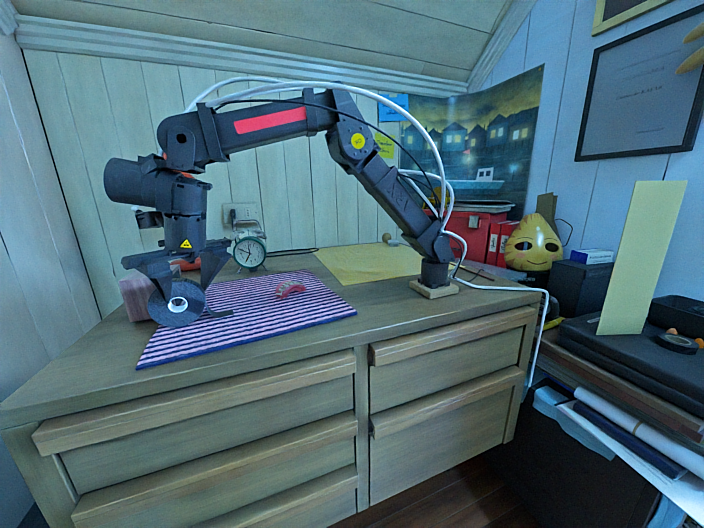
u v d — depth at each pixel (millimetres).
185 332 420
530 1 877
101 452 324
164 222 373
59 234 754
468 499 795
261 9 780
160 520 377
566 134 836
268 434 409
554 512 626
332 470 479
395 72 1032
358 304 525
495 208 923
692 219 603
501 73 1025
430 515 757
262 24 813
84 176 795
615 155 712
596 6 709
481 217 957
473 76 1133
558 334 619
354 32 896
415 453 556
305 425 435
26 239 644
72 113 750
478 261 1003
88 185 804
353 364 409
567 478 589
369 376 456
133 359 359
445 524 735
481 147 1150
